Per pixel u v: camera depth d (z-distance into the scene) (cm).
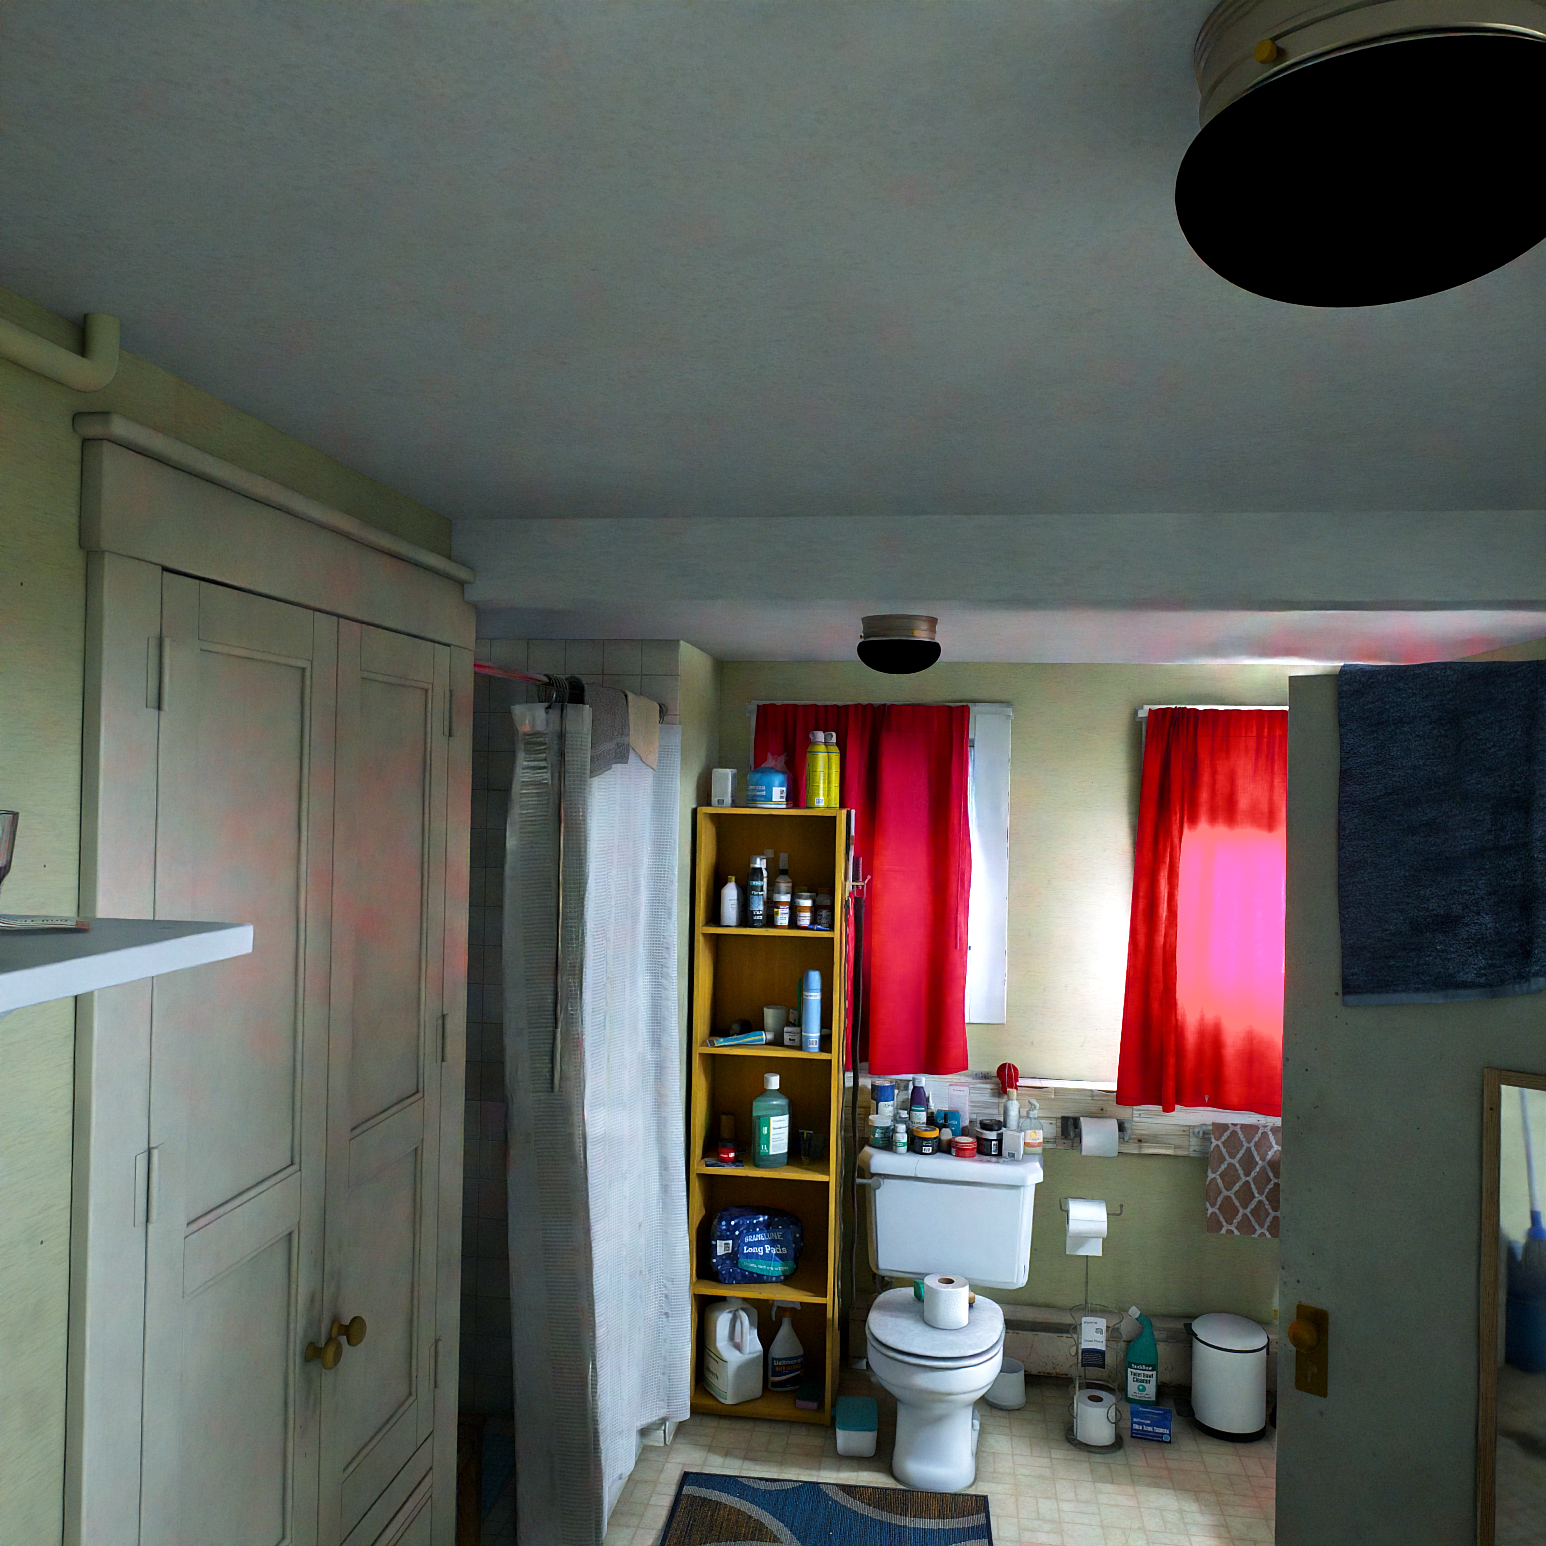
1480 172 56.0
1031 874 399.2
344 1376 159.2
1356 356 111.8
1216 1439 359.9
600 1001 291.6
